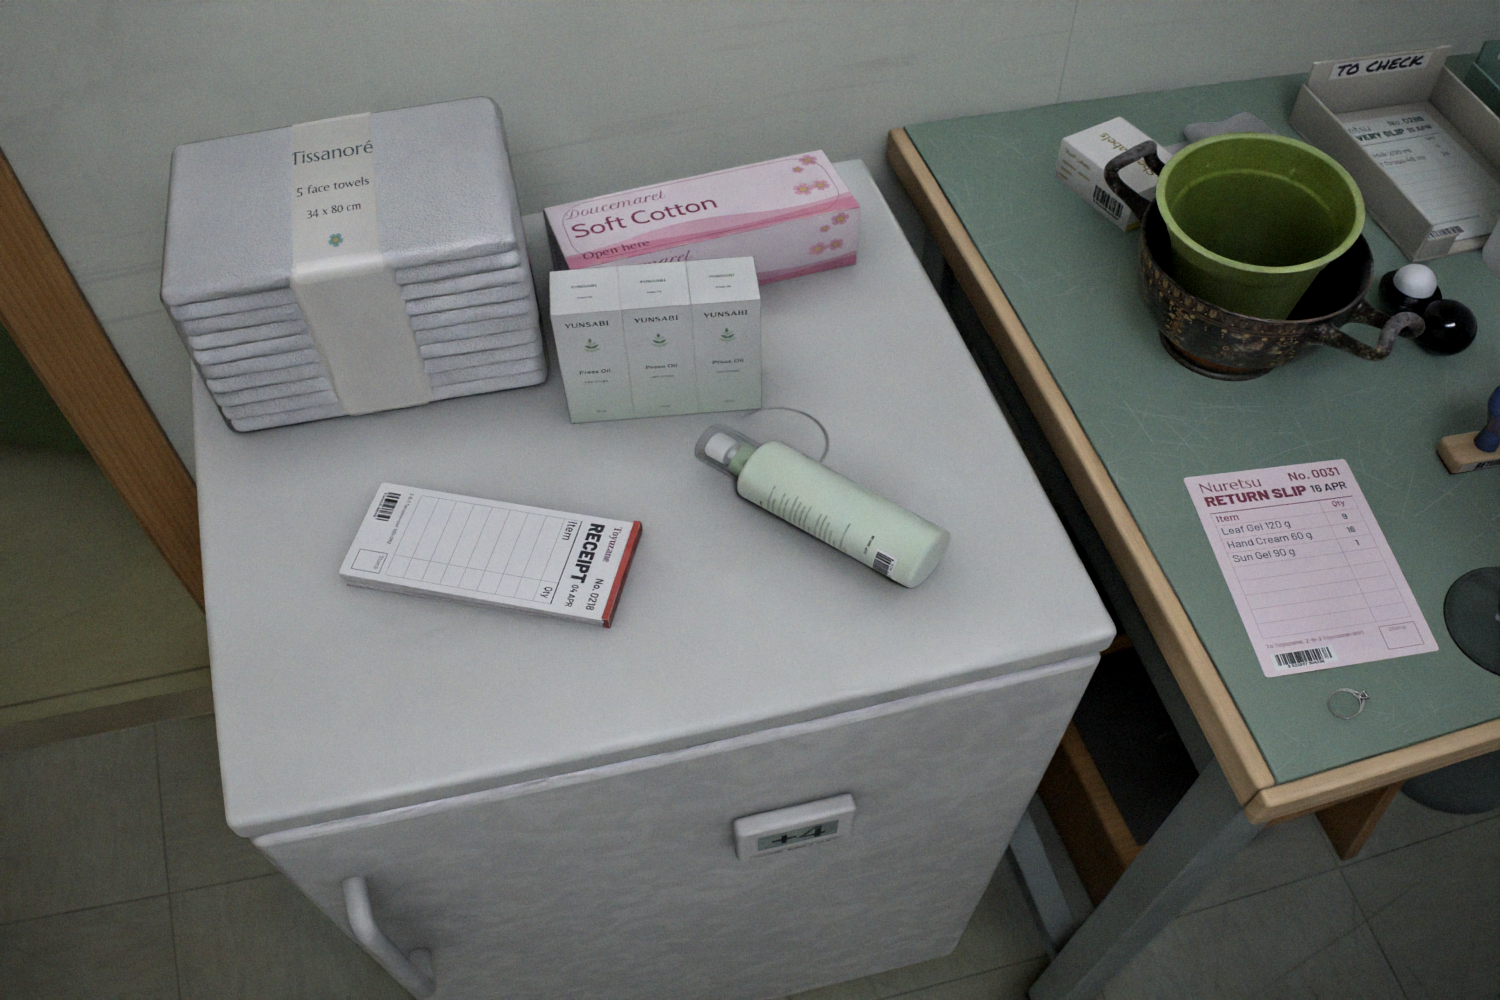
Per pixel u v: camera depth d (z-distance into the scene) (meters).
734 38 0.932
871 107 1.017
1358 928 1.416
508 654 0.750
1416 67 1.009
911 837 0.977
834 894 1.056
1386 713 0.720
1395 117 1.032
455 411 0.856
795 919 1.092
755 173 0.905
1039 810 1.514
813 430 0.844
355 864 0.767
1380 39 1.078
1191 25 1.019
